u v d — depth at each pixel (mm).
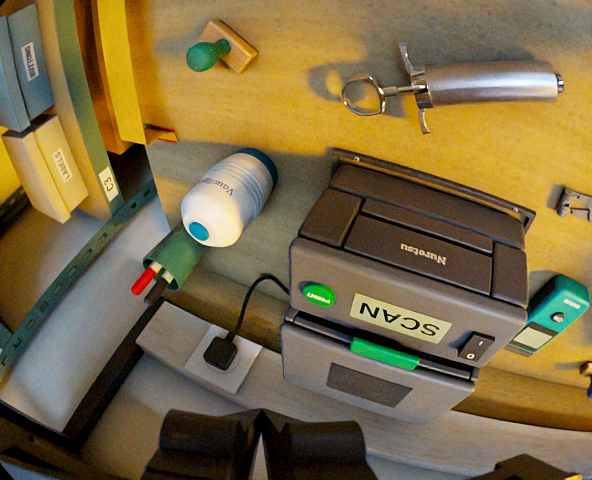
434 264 240
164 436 71
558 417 380
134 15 293
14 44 314
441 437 373
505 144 248
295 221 423
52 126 481
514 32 180
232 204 314
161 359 460
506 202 279
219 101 342
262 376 444
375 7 217
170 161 443
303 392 429
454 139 269
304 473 66
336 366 306
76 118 470
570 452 307
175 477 57
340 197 288
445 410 297
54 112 485
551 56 176
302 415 405
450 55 220
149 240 680
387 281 233
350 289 254
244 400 418
